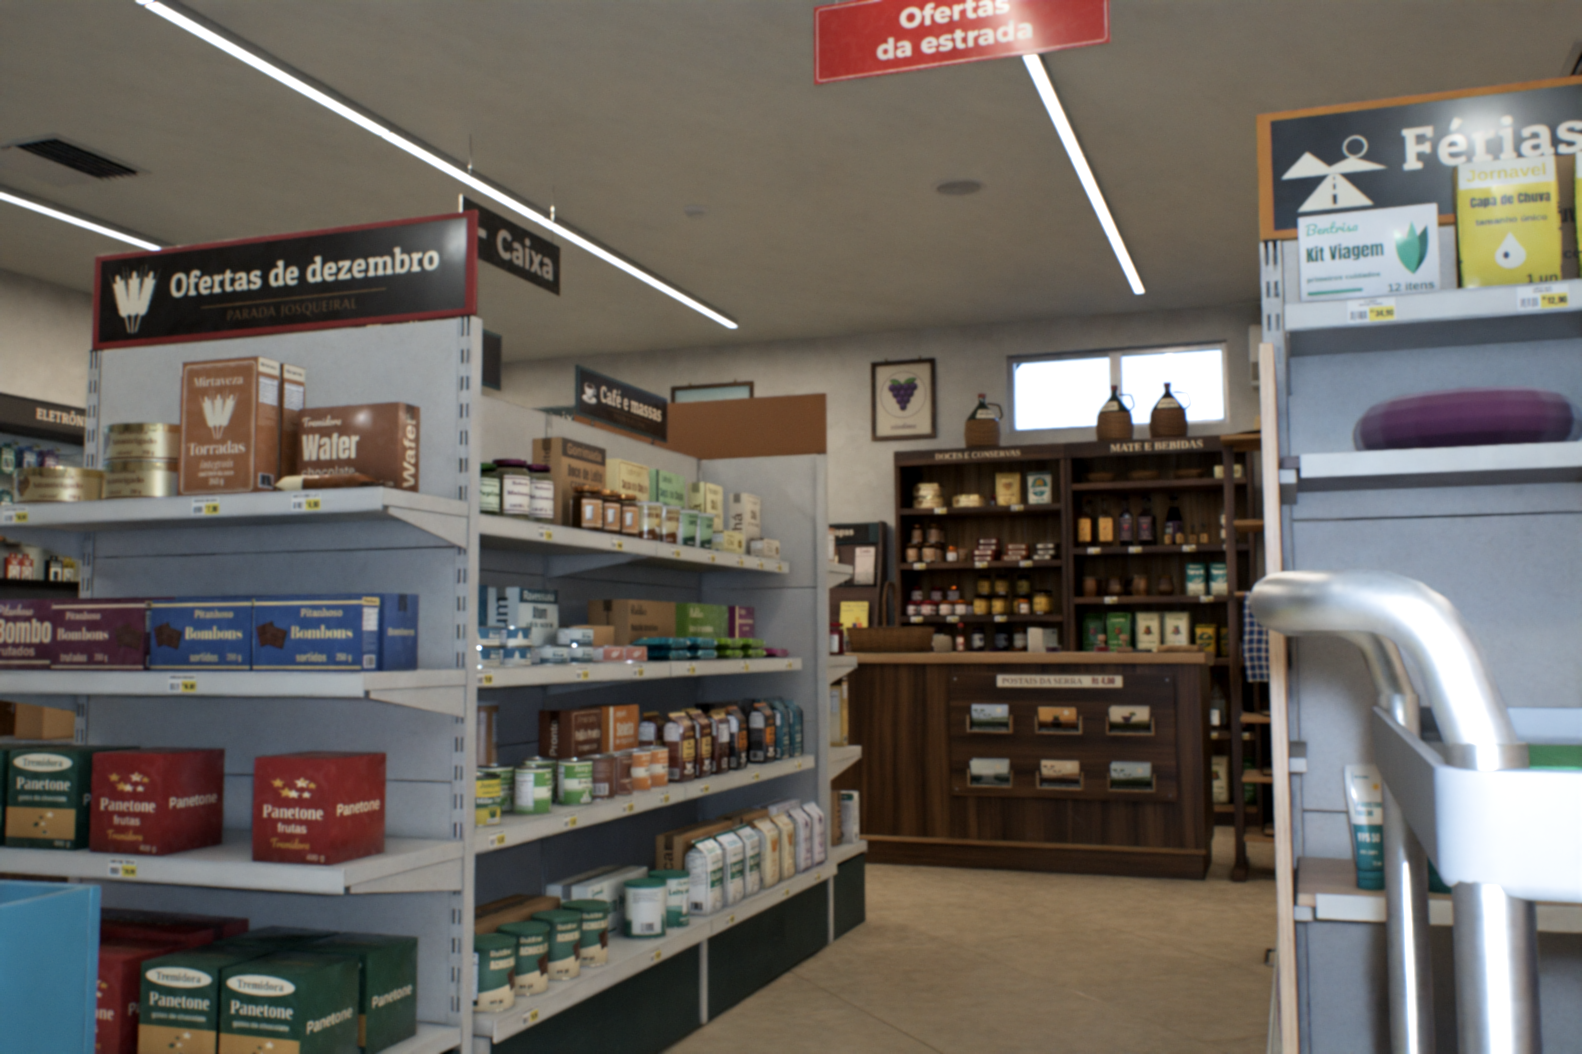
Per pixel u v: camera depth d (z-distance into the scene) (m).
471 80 4.659
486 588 3.003
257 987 2.207
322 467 2.502
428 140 5.212
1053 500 8.002
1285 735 1.778
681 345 8.809
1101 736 5.744
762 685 4.593
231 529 2.775
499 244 5.302
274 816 2.296
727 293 7.506
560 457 3.398
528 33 4.303
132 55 4.451
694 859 3.541
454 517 2.553
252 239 2.819
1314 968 2.059
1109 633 7.538
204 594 2.784
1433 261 1.868
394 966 2.406
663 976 3.276
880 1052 3.267
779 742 4.255
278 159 5.409
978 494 8.150
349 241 2.739
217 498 2.459
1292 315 1.906
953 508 7.834
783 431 4.634
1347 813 2.062
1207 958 4.224
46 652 2.612
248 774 2.716
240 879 2.284
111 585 2.865
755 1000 3.747
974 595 7.825
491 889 3.411
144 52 4.429
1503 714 0.474
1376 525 2.079
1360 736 2.063
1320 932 2.061
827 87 4.730
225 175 5.590
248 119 4.997
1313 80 4.688
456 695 2.540
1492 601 2.019
